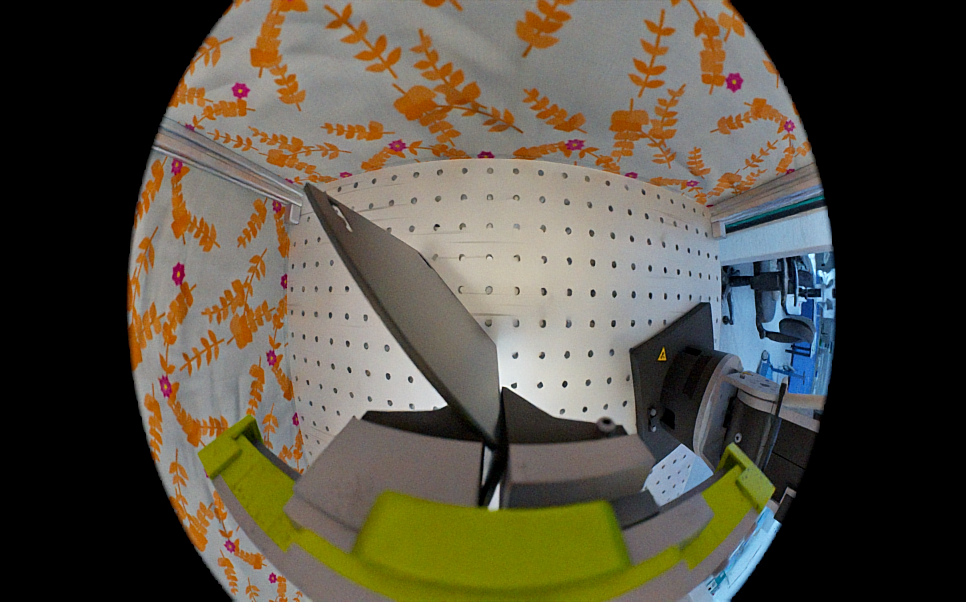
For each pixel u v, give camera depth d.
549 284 0.196
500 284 0.198
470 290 0.199
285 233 0.201
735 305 0.969
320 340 0.209
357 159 0.178
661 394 0.173
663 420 0.170
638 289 0.191
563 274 0.195
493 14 0.060
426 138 0.164
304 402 0.212
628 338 0.192
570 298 0.195
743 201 0.113
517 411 0.073
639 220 0.190
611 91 0.095
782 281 0.274
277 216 0.183
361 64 0.079
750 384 0.066
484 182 0.198
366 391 0.206
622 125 0.122
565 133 0.149
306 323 0.210
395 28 0.062
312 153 0.147
